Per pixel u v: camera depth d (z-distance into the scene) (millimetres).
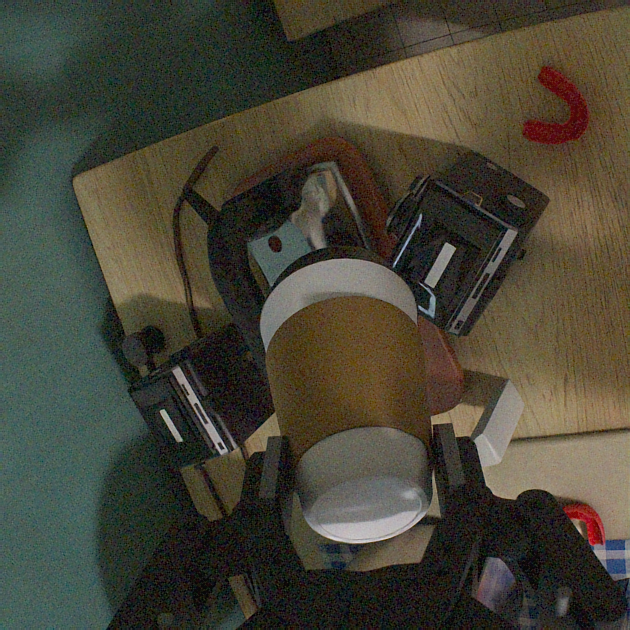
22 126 760
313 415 245
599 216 557
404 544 686
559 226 575
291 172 591
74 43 839
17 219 745
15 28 754
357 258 289
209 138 694
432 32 1333
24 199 756
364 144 626
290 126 651
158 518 867
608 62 507
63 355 780
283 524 228
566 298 595
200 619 203
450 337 657
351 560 723
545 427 646
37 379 744
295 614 167
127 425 848
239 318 542
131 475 841
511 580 683
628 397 598
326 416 241
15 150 750
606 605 160
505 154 574
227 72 1116
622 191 540
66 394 776
